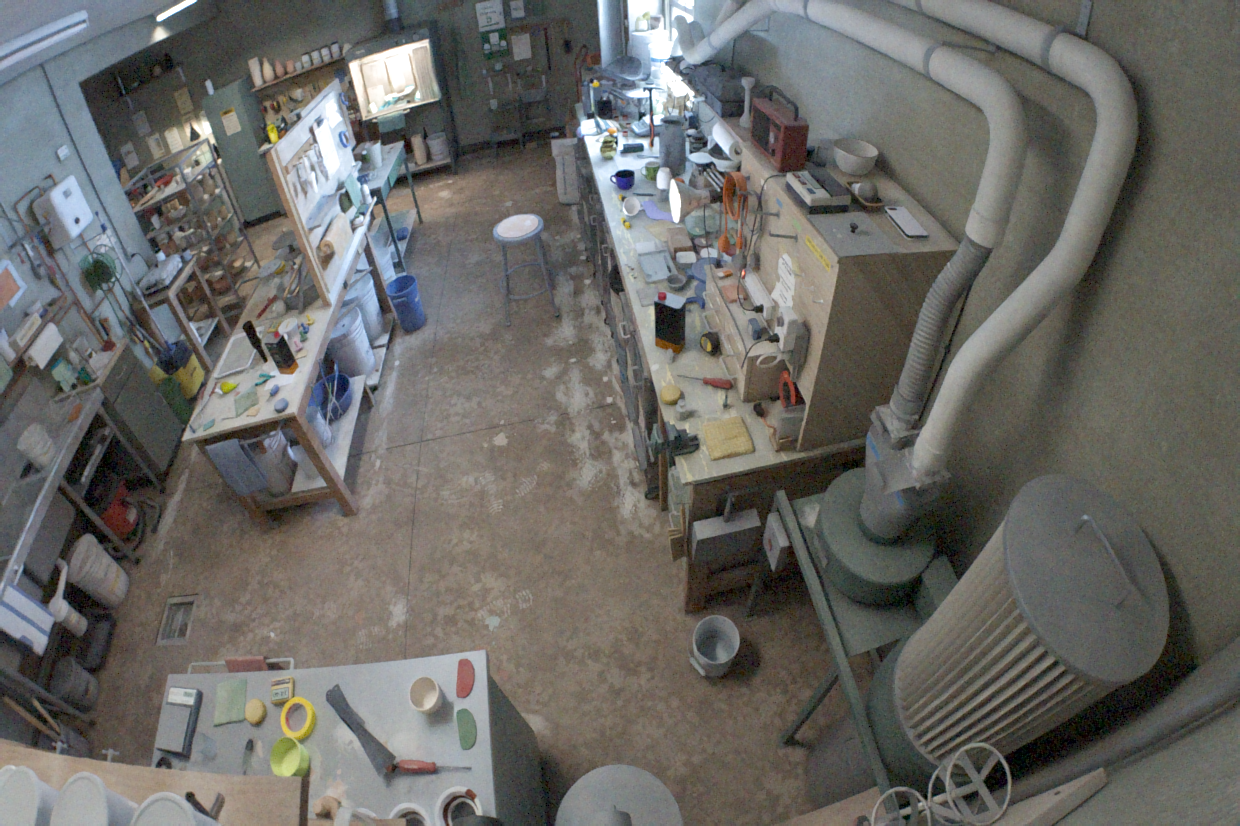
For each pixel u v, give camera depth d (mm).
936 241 1242
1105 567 670
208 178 3524
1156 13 505
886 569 1354
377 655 2213
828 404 1542
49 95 1982
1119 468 820
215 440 2181
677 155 2929
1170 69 520
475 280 4107
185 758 1101
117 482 2472
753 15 1744
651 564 2482
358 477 2891
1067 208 856
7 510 1715
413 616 2342
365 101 5021
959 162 1169
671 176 2876
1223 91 435
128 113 4256
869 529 1399
